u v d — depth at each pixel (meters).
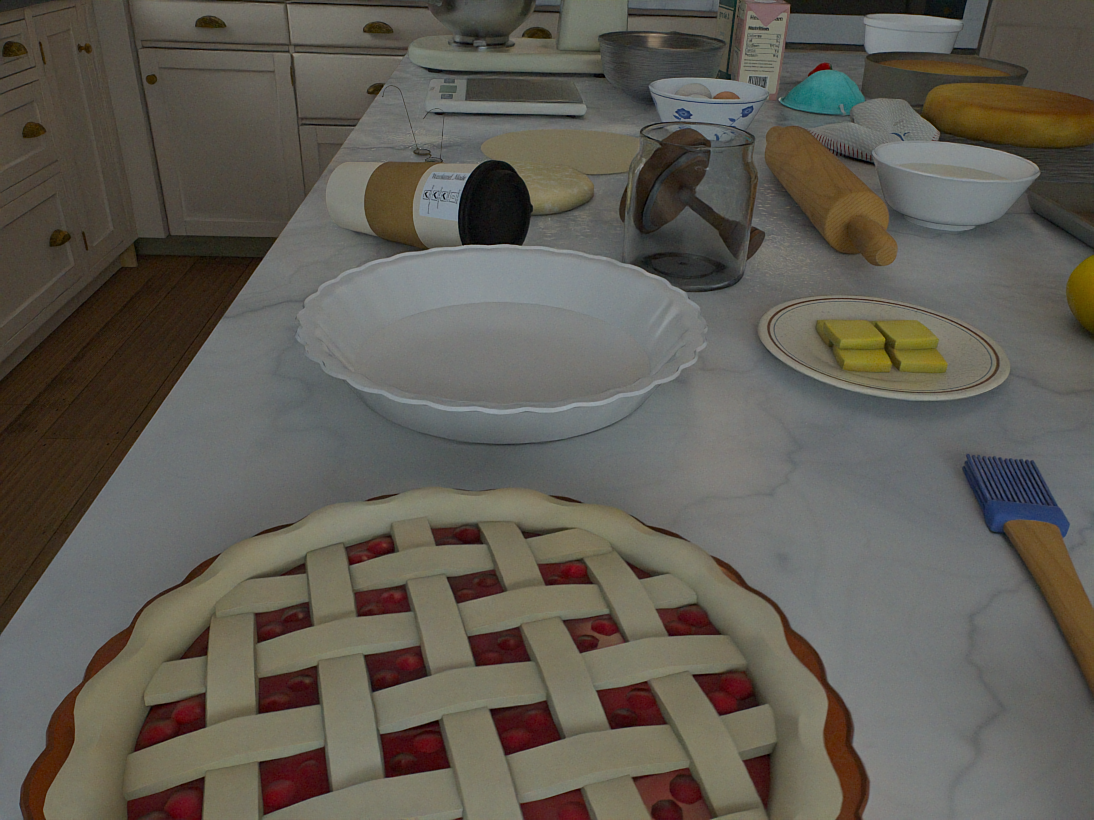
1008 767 0.326
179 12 2.841
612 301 0.641
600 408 0.491
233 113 2.996
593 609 0.323
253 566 0.337
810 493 0.473
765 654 0.304
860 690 0.355
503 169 0.721
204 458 0.481
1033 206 0.924
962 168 0.927
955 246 0.831
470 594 0.330
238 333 0.617
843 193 0.782
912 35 1.655
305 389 0.551
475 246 0.673
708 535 0.439
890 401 0.565
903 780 0.319
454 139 1.122
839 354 0.589
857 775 0.275
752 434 0.524
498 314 0.645
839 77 1.350
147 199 3.103
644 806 0.253
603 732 0.273
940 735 0.337
